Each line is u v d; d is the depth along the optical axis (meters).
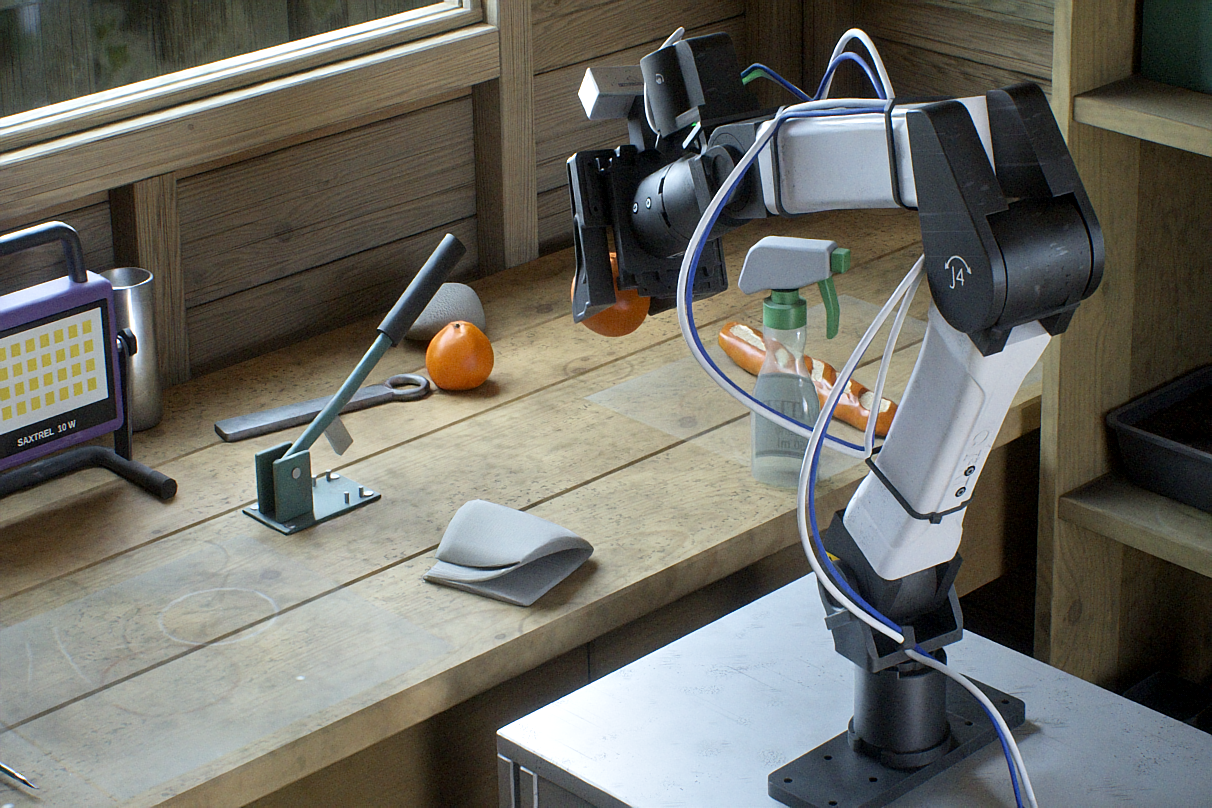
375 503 2.227
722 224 1.895
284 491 2.184
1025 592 2.958
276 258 2.571
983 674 1.965
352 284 2.643
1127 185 2.329
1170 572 2.514
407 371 2.481
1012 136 1.668
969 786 1.827
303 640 2.015
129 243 2.417
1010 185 1.679
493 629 2.024
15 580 2.116
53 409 2.195
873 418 1.753
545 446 2.323
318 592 2.085
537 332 2.560
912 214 2.835
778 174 1.796
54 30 3.264
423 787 2.012
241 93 2.457
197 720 1.911
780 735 1.893
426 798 2.016
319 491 2.243
